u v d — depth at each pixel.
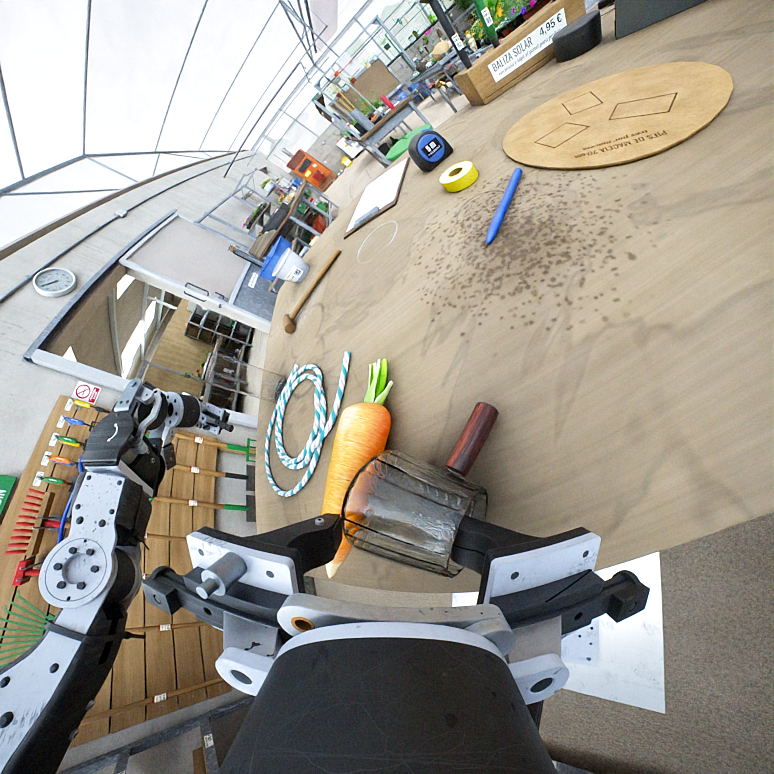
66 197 0.814
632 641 0.143
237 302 2.115
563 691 0.306
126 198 1.303
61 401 0.641
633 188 0.093
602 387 0.108
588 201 0.124
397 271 0.291
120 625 0.073
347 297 0.365
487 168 0.224
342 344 0.330
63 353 0.787
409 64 2.990
